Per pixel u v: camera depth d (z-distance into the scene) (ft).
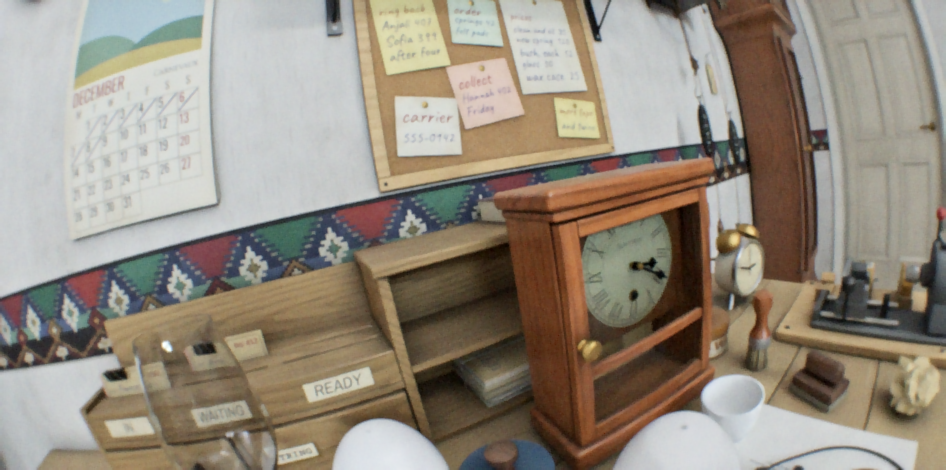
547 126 1.943
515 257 1.062
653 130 2.440
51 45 0.667
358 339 1.219
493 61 1.779
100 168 0.934
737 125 3.228
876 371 0.639
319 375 0.983
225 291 1.265
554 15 1.966
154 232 1.106
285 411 0.927
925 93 2.141
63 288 0.825
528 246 0.963
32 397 0.575
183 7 1.070
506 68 1.814
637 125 2.351
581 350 0.826
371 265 1.081
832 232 4.581
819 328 1.018
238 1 1.215
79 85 0.823
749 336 1.091
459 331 1.361
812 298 1.266
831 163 4.379
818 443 0.567
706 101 2.872
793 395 0.822
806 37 4.147
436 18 1.630
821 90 4.206
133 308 1.041
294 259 1.409
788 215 2.945
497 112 1.785
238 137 1.281
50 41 0.656
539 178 1.961
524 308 1.074
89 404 0.593
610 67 2.231
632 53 2.350
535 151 1.907
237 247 1.293
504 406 1.303
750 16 2.626
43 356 0.693
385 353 1.081
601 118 2.137
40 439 0.530
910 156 2.810
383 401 1.056
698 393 1.023
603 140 2.144
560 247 0.812
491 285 1.757
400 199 1.619
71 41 0.752
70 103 0.805
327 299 1.408
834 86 4.103
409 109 1.587
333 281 1.420
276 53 1.331
